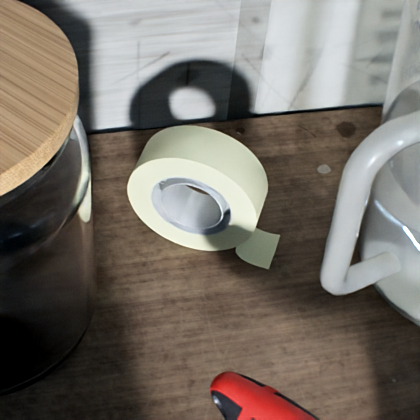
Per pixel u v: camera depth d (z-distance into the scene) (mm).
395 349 358
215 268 378
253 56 412
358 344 359
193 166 343
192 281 372
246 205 351
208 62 408
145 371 344
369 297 374
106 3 368
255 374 347
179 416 333
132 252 379
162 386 340
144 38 388
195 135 350
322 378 348
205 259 380
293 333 360
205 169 342
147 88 412
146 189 362
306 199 405
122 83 406
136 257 378
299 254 385
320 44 412
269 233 390
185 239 380
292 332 360
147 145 363
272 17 394
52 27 281
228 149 348
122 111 421
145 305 363
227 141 350
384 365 353
